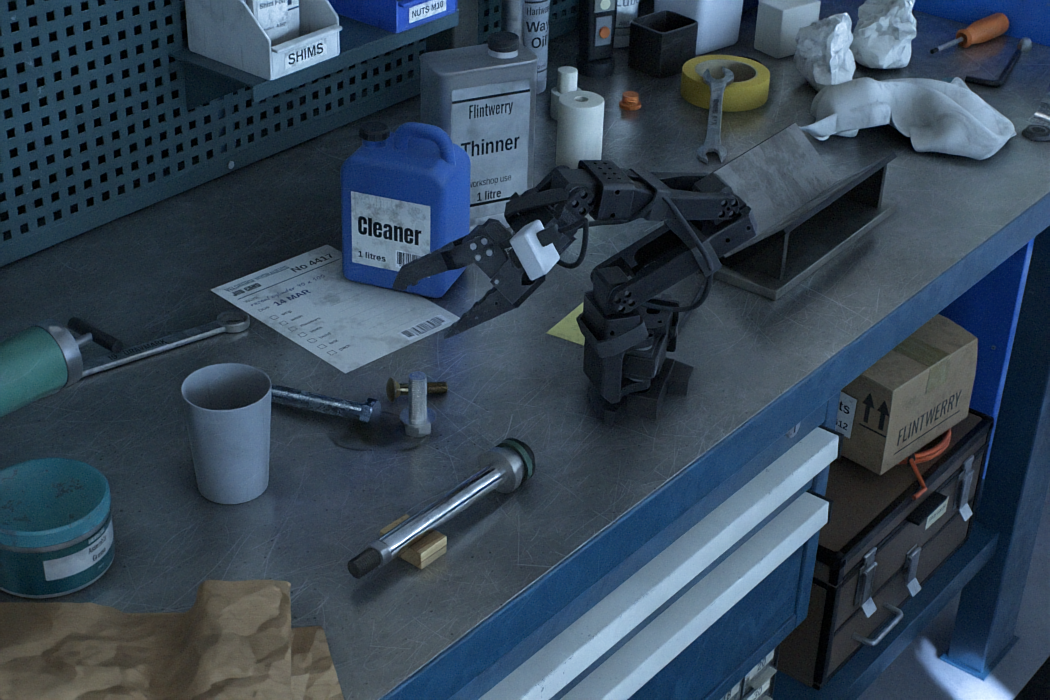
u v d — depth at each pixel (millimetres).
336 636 1230
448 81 1684
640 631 1556
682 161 1966
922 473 2189
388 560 1282
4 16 1584
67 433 1441
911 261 1771
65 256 1712
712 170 1947
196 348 1568
